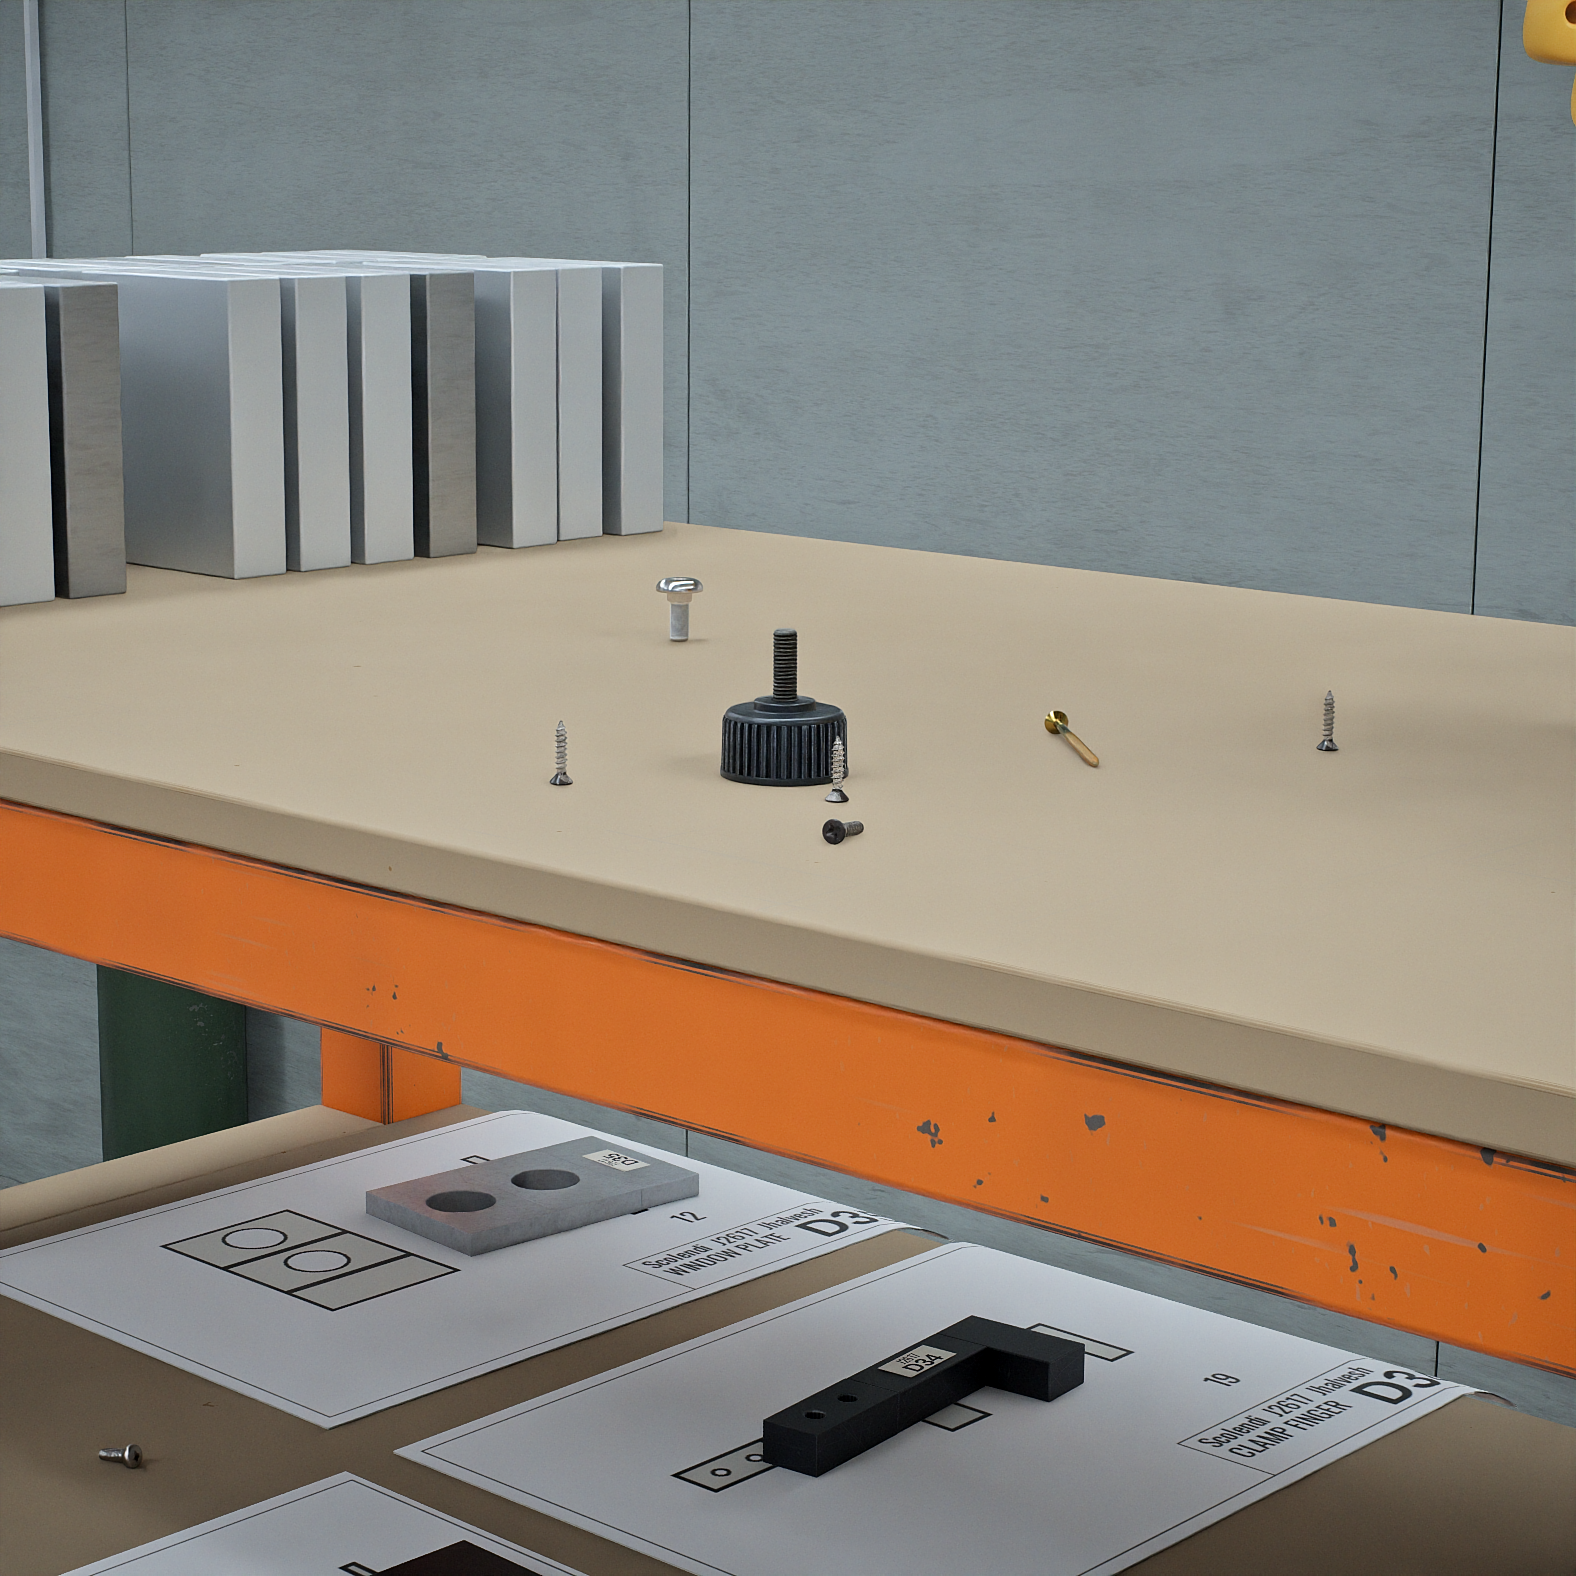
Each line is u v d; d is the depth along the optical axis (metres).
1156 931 0.861
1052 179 4.049
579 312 1.647
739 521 4.475
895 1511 1.357
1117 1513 1.357
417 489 1.589
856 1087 0.869
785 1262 1.654
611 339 1.668
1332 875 0.927
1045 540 4.132
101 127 5.285
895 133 4.204
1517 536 3.689
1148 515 4.022
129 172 5.256
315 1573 1.295
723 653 1.310
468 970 0.965
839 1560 1.311
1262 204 3.853
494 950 0.956
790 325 4.366
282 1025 5.290
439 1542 1.324
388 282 1.550
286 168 4.999
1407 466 3.771
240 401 1.497
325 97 4.918
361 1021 1.001
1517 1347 0.744
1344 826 0.993
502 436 1.621
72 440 1.431
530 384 1.620
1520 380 3.661
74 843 1.087
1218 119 3.877
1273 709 1.193
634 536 1.682
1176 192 3.931
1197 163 3.905
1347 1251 0.772
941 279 4.186
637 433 1.680
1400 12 3.698
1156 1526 1.345
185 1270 1.636
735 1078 0.898
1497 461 3.693
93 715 1.161
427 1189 1.725
